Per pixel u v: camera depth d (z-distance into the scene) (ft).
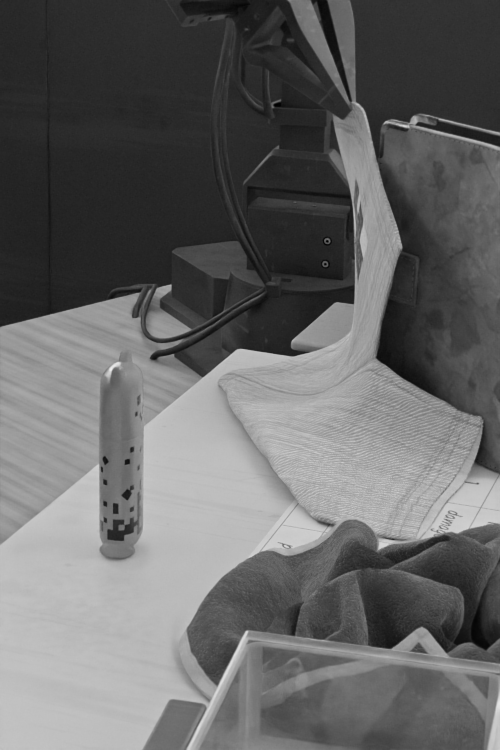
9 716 2.663
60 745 2.593
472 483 3.491
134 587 3.058
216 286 5.572
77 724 2.647
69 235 7.605
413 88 6.867
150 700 2.716
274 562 3.025
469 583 2.770
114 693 2.732
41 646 2.861
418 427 3.545
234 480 3.485
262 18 3.702
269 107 4.975
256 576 2.926
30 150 7.546
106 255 7.571
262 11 3.697
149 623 2.941
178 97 7.229
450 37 6.754
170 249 7.454
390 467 3.482
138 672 2.793
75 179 7.512
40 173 7.563
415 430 3.541
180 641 2.833
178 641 2.887
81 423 4.902
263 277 5.127
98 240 7.563
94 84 7.345
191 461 3.566
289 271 5.302
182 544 3.217
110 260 7.572
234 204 5.048
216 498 3.405
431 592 2.722
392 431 3.536
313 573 3.026
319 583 2.950
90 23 7.267
